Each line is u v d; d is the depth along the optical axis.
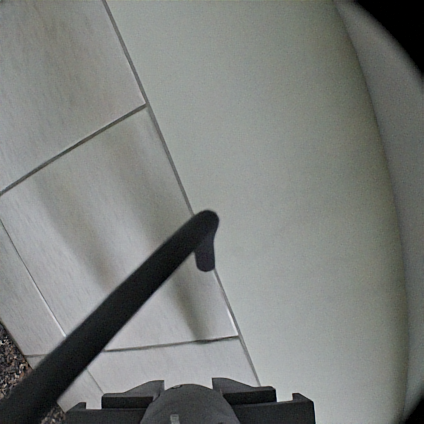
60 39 0.177
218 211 0.189
